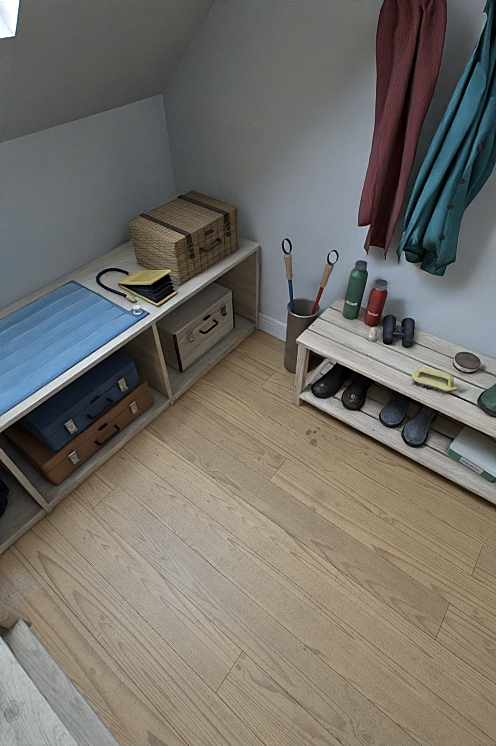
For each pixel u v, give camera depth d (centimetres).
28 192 164.3
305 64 145.9
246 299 236.7
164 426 201.5
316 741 121.6
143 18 136.6
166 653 137.3
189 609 146.1
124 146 188.9
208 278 187.0
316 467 183.8
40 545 163.0
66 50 127.6
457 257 152.6
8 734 88.0
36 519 168.2
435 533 162.5
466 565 154.0
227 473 182.8
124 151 190.1
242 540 162.3
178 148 206.2
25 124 148.3
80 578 154.1
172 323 204.3
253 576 153.1
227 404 210.1
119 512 171.5
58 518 170.4
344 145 154.0
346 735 122.3
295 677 132.0
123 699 129.3
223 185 202.2
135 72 162.5
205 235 180.7
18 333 161.4
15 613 135.1
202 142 194.6
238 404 209.9
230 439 195.3
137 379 187.9
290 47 145.7
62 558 159.3
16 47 114.4
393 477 179.6
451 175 124.7
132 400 188.4
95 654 137.6
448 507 169.7
